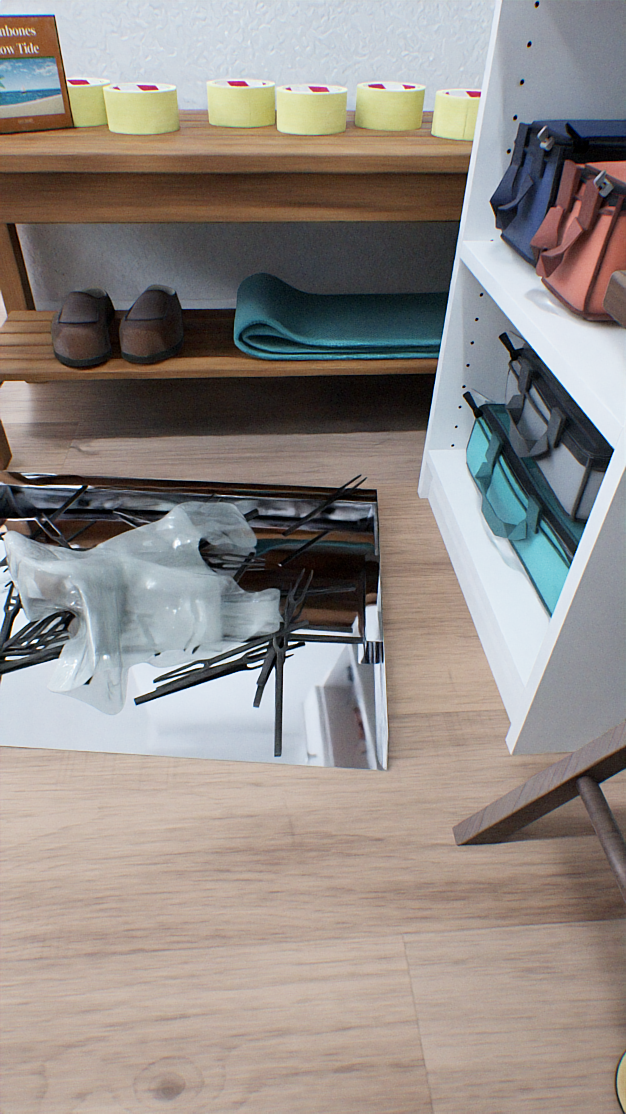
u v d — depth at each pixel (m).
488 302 0.869
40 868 0.617
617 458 0.486
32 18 0.853
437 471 0.967
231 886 0.607
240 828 0.649
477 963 0.562
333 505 1.049
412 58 1.104
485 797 0.677
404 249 1.300
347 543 0.978
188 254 1.279
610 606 0.572
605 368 0.550
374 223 1.266
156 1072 0.503
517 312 0.657
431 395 1.337
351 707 0.757
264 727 0.735
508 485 0.805
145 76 1.095
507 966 0.561
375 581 0.882
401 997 0.543
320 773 0.695
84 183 0.856
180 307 1.218
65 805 0.665
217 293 1.330
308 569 0.934
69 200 0.868
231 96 0.949
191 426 1.231
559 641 0.598
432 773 0.697
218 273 1.306
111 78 1.094
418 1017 0.532
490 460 0.854
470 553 0.829
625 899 0.501
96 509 1.033
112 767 0.697
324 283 1.332
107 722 0.738
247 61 1.091
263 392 1.337
